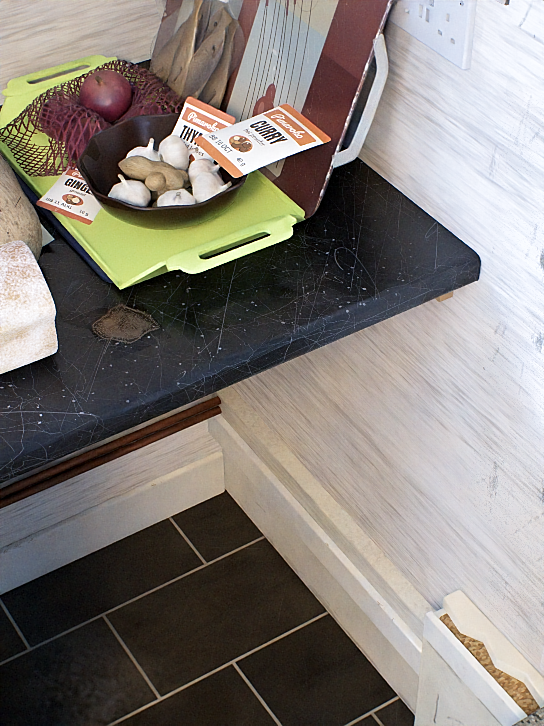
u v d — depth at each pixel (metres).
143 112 1.678
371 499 2.060
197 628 2.313
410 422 1.867
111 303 1.512
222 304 1.509
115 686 2.227
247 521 2.492
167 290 1.529
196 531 2.475
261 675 2.241
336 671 2.246
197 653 2.274
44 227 1.619
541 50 1.354
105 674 2.245
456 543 1.880
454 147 1.542
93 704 2.201
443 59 1.499
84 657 2.270
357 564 2.116
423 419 1.832
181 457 2.443
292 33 1.639
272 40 1.671
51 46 1.826
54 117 1.704
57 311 1.502
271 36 1.672
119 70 1.738
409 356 1.803
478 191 1.533
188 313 1.498
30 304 1.366
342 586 2.172
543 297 1.501
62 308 1.506
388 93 1.617
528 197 1.459
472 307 1.630
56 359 1.443
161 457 2.413
